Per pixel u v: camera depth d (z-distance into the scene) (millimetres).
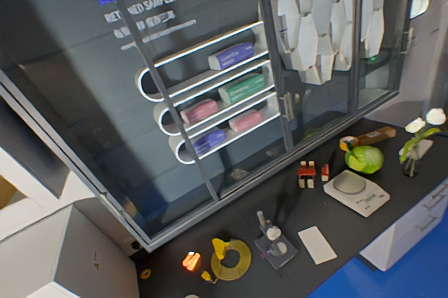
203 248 1229
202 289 1044
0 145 583
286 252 1030
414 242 1548
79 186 993
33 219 960
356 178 1201
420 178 1164
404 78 1926
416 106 2227
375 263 1532
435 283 1453
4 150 587
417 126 989
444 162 1198
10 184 829
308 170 1397
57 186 729
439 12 1774
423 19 1716
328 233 1075
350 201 1114
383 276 1573
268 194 1408
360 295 1525
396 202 1096
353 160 1253
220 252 1128
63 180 787
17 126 700
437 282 1454
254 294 956
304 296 892
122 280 1031
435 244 1634
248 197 1442
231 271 1067
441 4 1744
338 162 1446
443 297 1386
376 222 1046
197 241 1281
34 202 669
